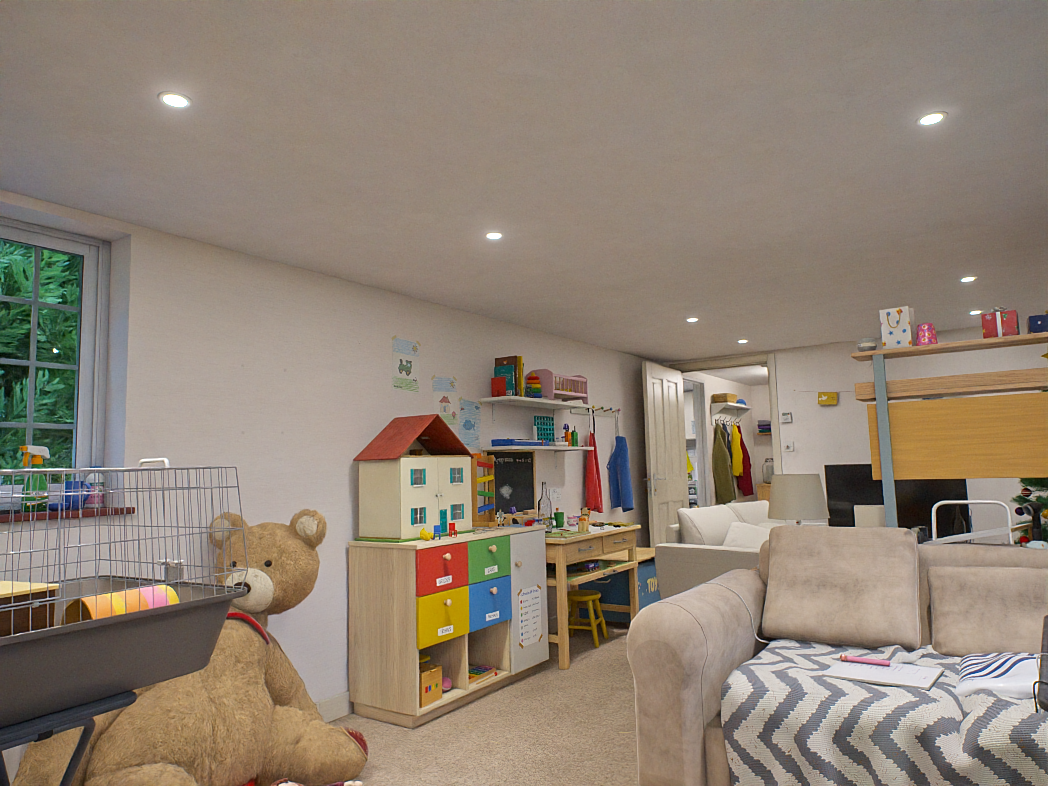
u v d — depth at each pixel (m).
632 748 2.803
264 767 2.393
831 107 1.941
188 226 2.712
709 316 4.671
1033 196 2.660
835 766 1.942
